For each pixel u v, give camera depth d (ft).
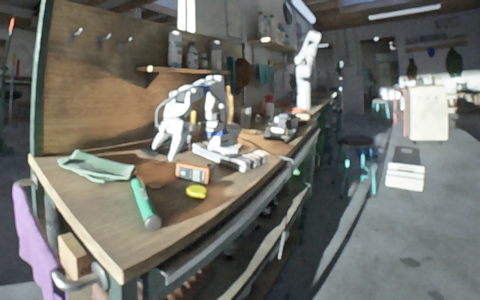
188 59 3.465
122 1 13.919
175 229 1.013
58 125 2.182
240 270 1.646
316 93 8.750
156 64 3.256
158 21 17.708
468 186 2.560
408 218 2.617
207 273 1.584
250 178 1.641
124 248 0.838
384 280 1.583
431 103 5.992
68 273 1.563
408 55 11.973
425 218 2.383
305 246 2.945
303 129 3.118
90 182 1.568
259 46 6.204
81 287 0.679
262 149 2.209
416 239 2.020
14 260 2.545
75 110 2.344
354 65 15.450
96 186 1.510
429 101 6.080
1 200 4.346
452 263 1.247
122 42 2.824
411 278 1.397
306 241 3.082
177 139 1.607
